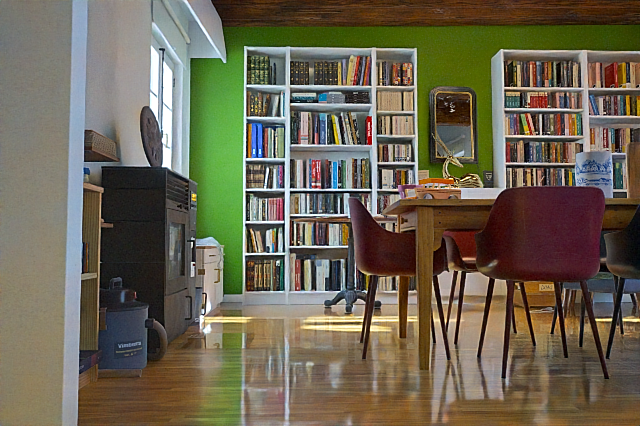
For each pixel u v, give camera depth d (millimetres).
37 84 597
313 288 5170
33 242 587
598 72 5153
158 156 3161
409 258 2634
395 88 5066
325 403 1920
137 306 2411
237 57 5281
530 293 4707
